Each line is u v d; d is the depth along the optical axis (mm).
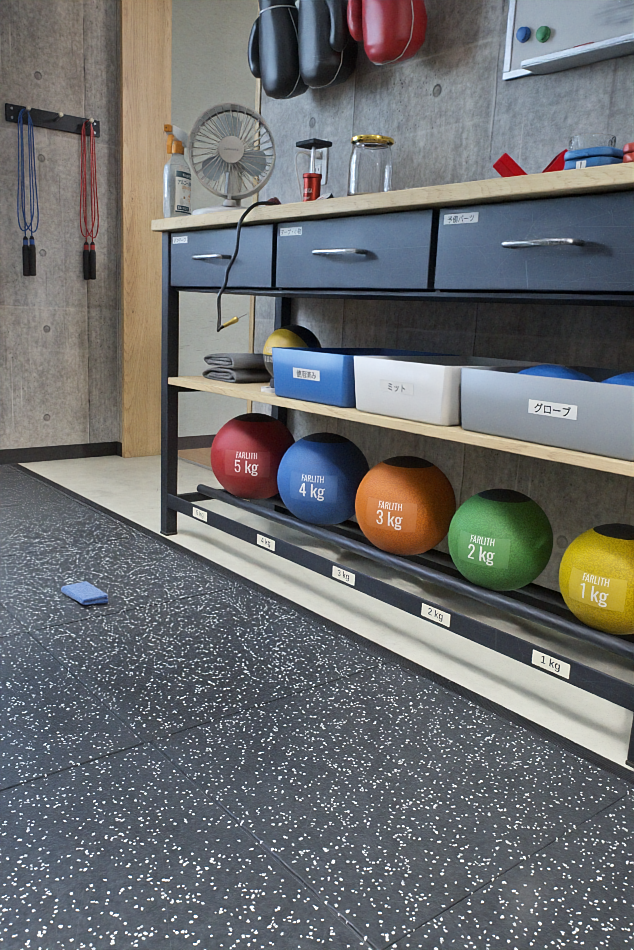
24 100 2932
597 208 1148
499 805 1084
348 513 1909
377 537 1694
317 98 2214
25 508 2500
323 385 1690
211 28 3332
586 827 1045
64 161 3063
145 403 3388
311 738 1232
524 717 1327
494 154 1776
